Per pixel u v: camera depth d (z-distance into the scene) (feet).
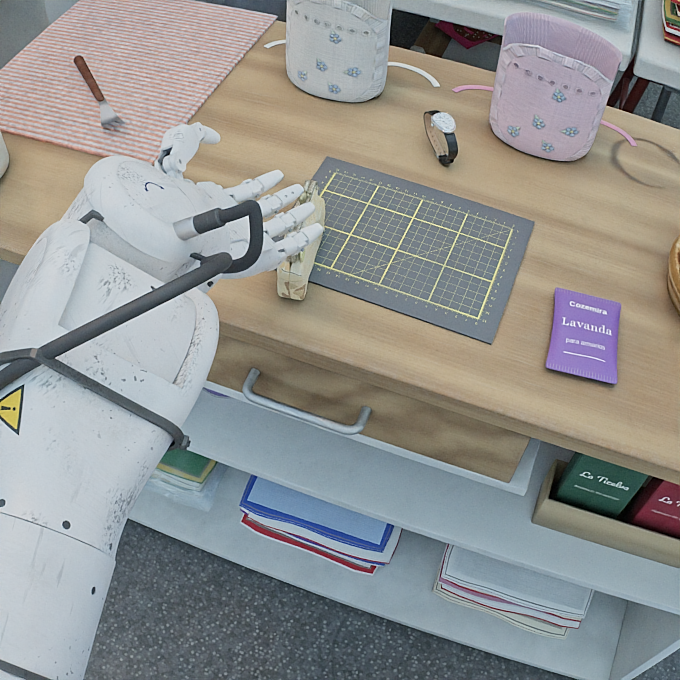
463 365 2.356
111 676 4.125
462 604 4.167
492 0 3.863
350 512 4.171
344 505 3.237
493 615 4.136
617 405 2.287
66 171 2.818
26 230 2.634
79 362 1.113
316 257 2.581
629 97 6.187
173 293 1.093
